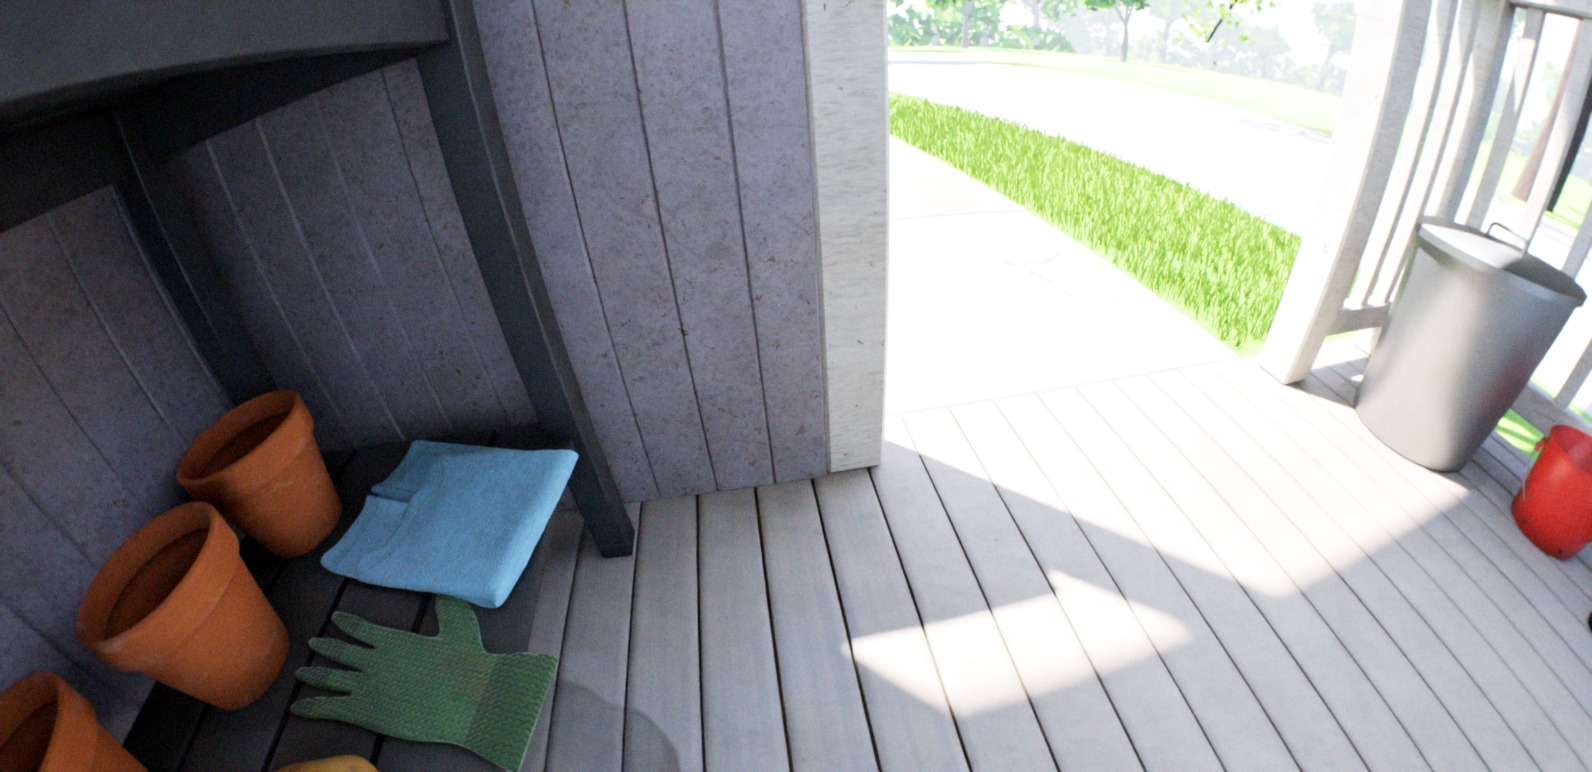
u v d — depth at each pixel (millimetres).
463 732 303
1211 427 814
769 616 640
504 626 384
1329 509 624
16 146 188
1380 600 483
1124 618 561
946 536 702
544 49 443
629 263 586
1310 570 551
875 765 467
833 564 683
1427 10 468
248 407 443
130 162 310
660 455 751
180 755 249
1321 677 433
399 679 334
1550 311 394
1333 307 779
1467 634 397
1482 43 488
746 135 524
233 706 289
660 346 652
